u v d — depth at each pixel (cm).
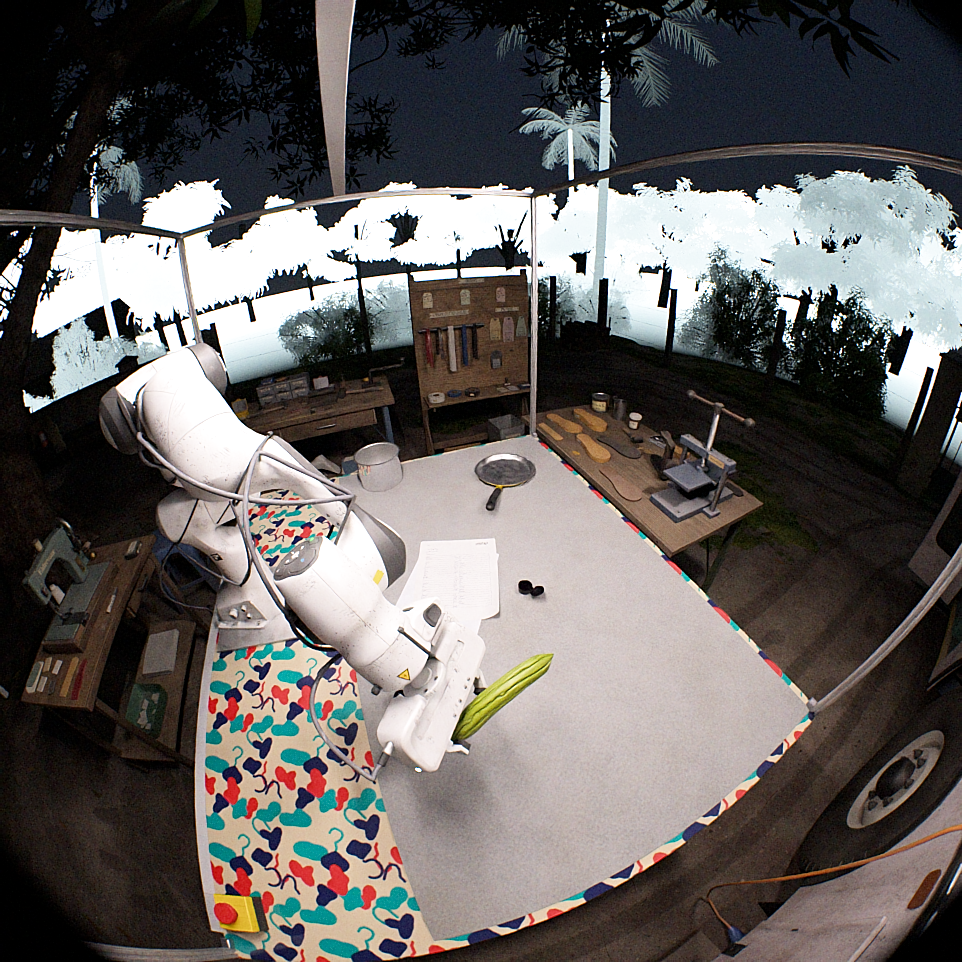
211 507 58.5
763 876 48.2
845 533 196.9
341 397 218.0
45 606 125.1
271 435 39.2
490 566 93.0
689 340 680.3
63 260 834.1
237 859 26.4
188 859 47.9
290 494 123.5
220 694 55.6
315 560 31.0
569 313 724.1
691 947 31.5
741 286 558.5
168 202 1023.2
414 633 35.8
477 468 132.9
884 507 214.5
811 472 272.3
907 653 102.3
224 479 33.3
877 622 127.8
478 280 242.4
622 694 60.4
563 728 55.5
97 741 55.6
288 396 225.2
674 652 67.0
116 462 334.5
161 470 47.4
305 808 39.3
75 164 71.1
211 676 58.9
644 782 44.2
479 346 268.6
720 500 119.9
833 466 279.5
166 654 111.4
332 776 45.8
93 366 475.6
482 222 1532.6
